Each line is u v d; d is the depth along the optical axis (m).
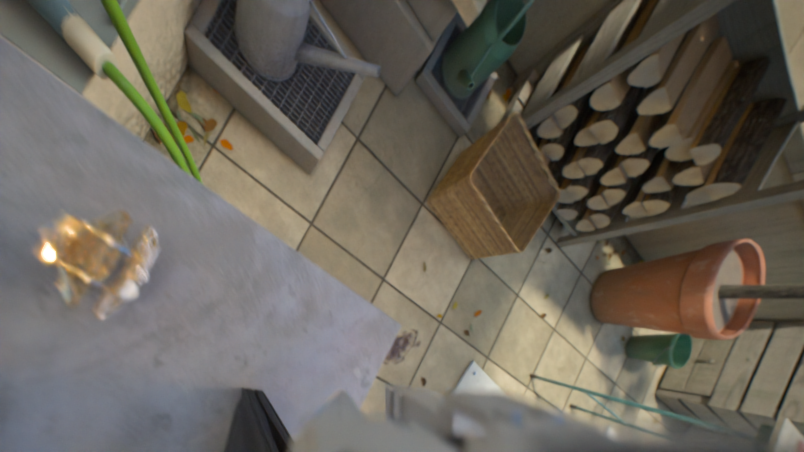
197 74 0.890
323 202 1.083
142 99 0.339
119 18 0.300
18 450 0.160
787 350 1.891
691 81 1.029
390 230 1.211
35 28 0.320
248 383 0.204
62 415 0.166
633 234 1.836
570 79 1.147
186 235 0.180
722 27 1.052
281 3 0.684
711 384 2.027
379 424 0.066
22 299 0.155
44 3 0.300
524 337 1.617
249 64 0.842
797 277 1.707
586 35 1.158
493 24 1.003
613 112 1.064
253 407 0.161
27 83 0.149
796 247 1.576
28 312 0.156
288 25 0.726
